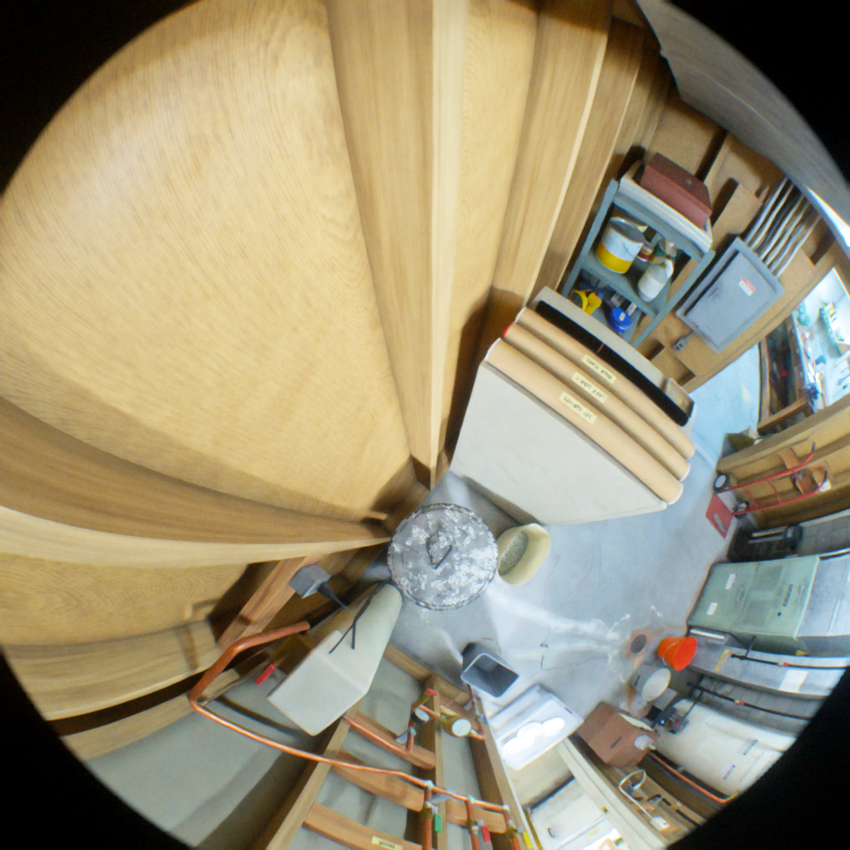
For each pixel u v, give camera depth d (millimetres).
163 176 105
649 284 941
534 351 720
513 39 171
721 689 967
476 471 1600
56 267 67
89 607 180
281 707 470
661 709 1154
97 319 124
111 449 187
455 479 1995
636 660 1481
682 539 1784
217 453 343
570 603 1696
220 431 328
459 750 904
